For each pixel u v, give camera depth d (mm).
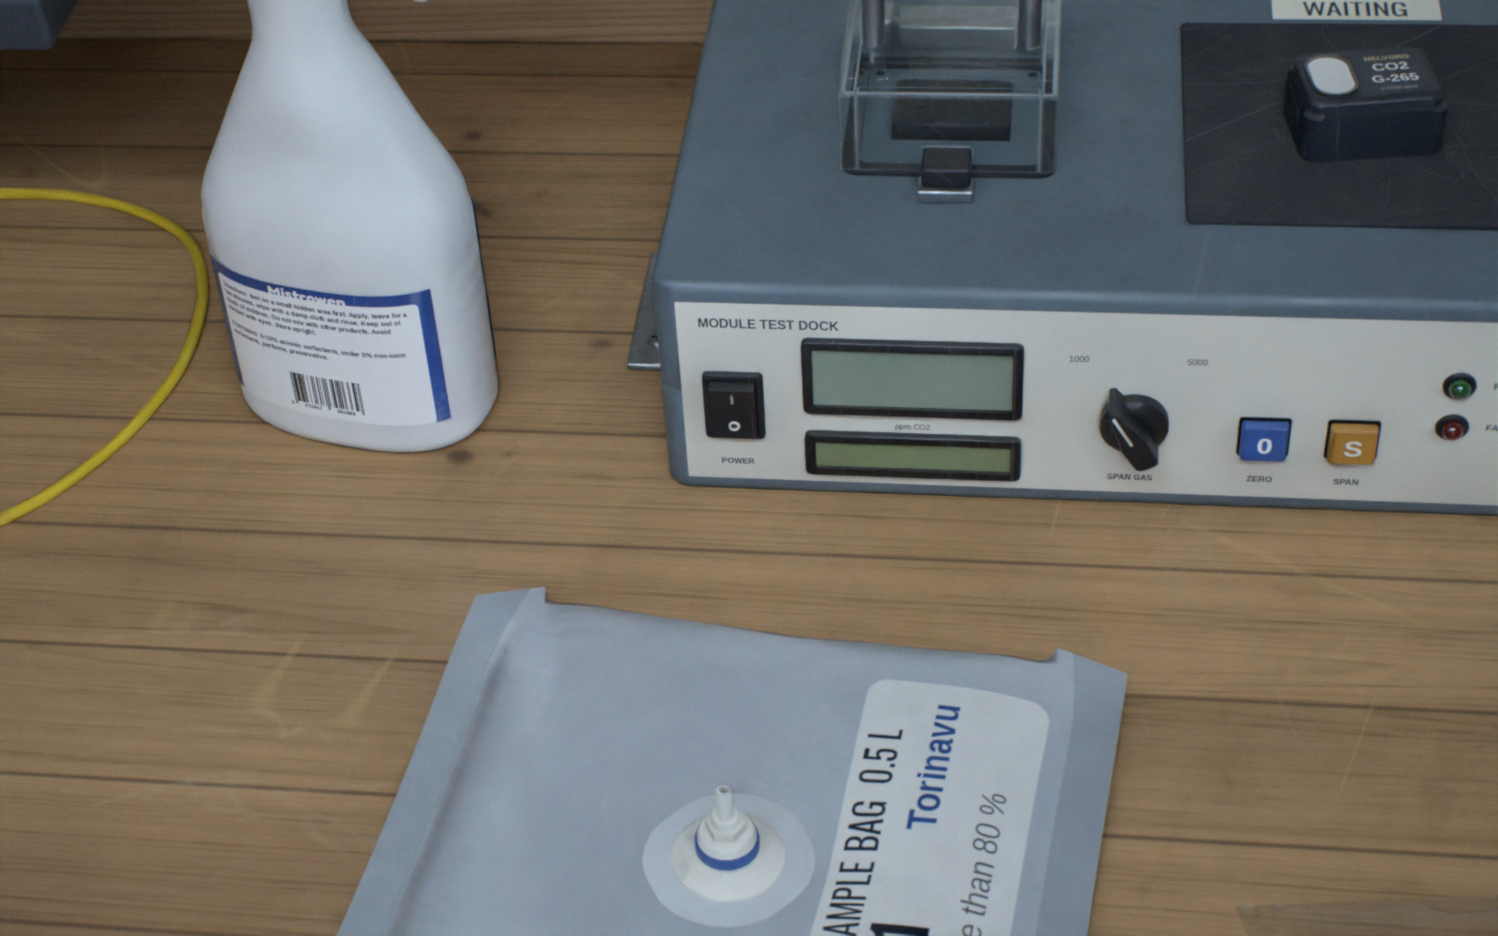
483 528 766
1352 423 717
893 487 758
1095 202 732
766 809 668
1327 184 727
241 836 683
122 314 859
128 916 665
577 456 786
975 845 646
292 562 761
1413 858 646
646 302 836
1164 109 763
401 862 664
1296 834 655
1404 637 703
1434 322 690
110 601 755
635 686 696
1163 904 642
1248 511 745
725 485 768
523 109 931
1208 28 791
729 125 775
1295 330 699
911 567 739
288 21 706
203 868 676
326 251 742
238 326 780
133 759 707
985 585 731
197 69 969
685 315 725
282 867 674
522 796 670
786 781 674
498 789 673
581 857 656
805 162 758
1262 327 700
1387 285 694
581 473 780
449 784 682
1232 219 718
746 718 690
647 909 645
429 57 963
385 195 731
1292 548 732
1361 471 729
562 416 801
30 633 747
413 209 735
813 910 640
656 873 655
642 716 689
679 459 764
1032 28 727
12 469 803
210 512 781
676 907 646
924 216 733
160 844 683
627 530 760
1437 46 774
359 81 721
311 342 767
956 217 732
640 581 743
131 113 950
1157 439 723
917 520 753
